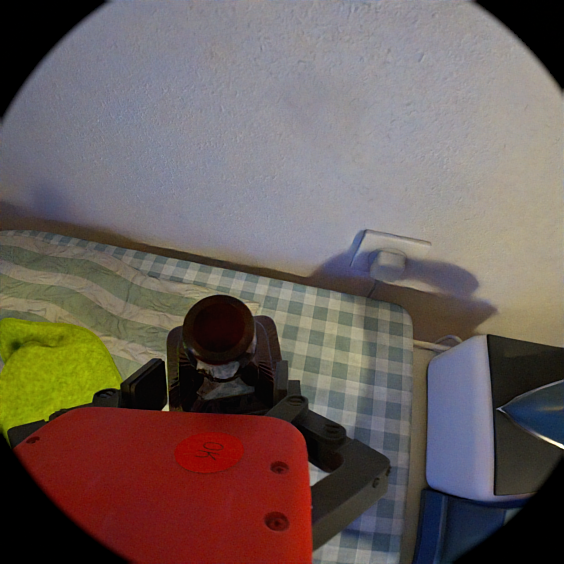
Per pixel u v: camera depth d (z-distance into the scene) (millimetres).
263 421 102
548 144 207
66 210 446
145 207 399
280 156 283
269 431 95
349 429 318
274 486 70
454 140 230
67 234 520
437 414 318
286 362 169
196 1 175
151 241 478
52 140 314
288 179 306
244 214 370
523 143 214
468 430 254
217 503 62
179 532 52
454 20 156
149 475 68
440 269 385
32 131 304
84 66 227
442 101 205
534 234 293
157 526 53
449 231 322
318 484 89
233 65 214
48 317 359
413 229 332
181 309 378
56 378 301
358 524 269
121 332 358
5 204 469
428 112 215
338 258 412
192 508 59
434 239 338
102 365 333
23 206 462
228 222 392
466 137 224
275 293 399
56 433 84
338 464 105
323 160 277
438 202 290
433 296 448
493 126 210
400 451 307
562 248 298
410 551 277
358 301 399
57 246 416
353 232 358
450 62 180
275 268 472
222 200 356
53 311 364
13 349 305
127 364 338
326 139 257
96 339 347
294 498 67
